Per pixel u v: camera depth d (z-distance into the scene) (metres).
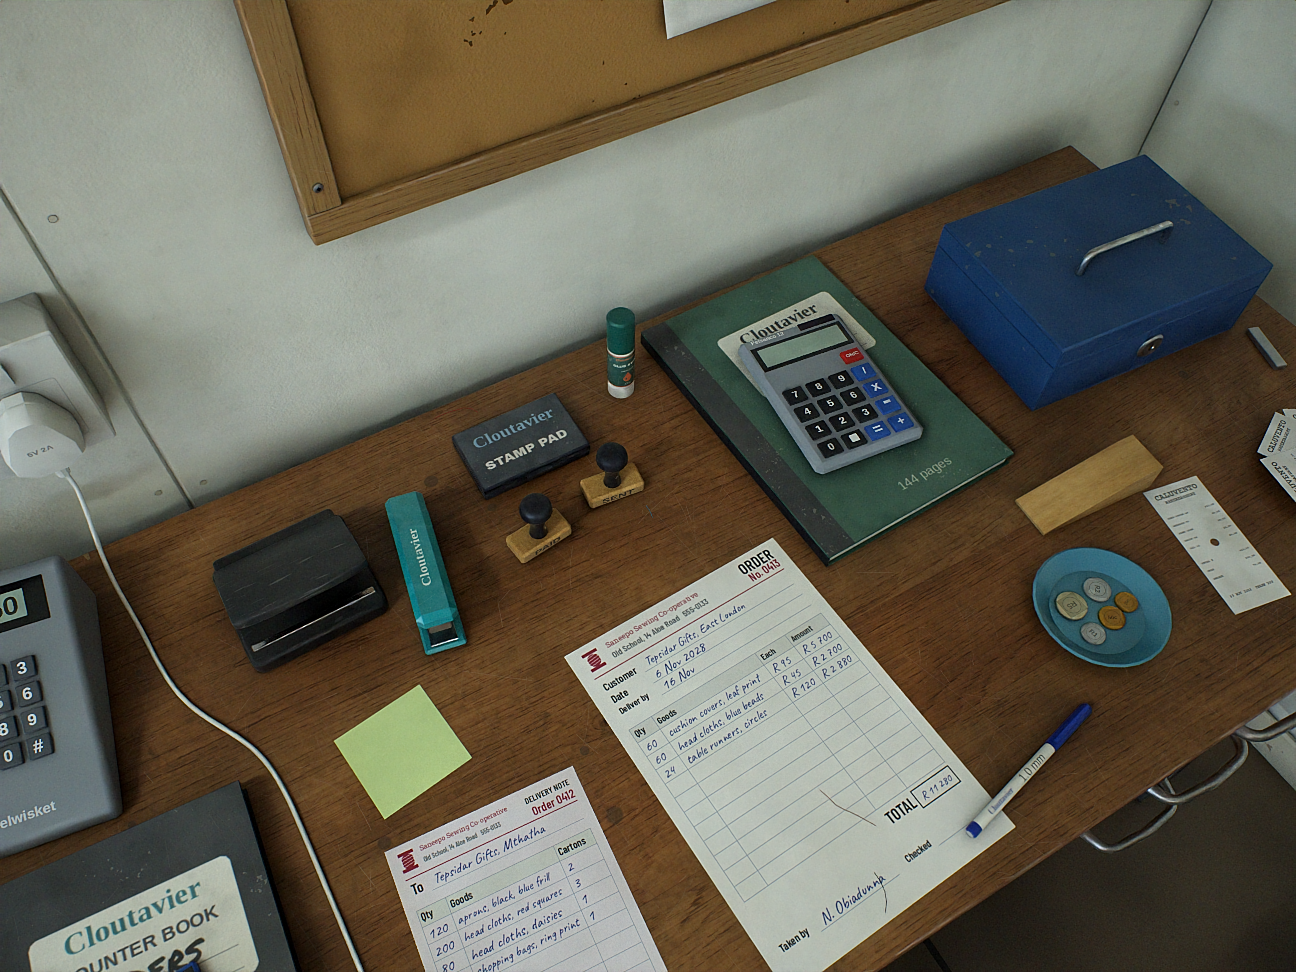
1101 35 1.135
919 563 0.909
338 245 0.824
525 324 1.003
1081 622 0.876
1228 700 0.842
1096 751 0.816
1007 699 0.840
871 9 0.913
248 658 0.851
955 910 0.749
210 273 0.783
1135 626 0.875
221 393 0.873
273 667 0.841
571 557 0.908
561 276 0.979
